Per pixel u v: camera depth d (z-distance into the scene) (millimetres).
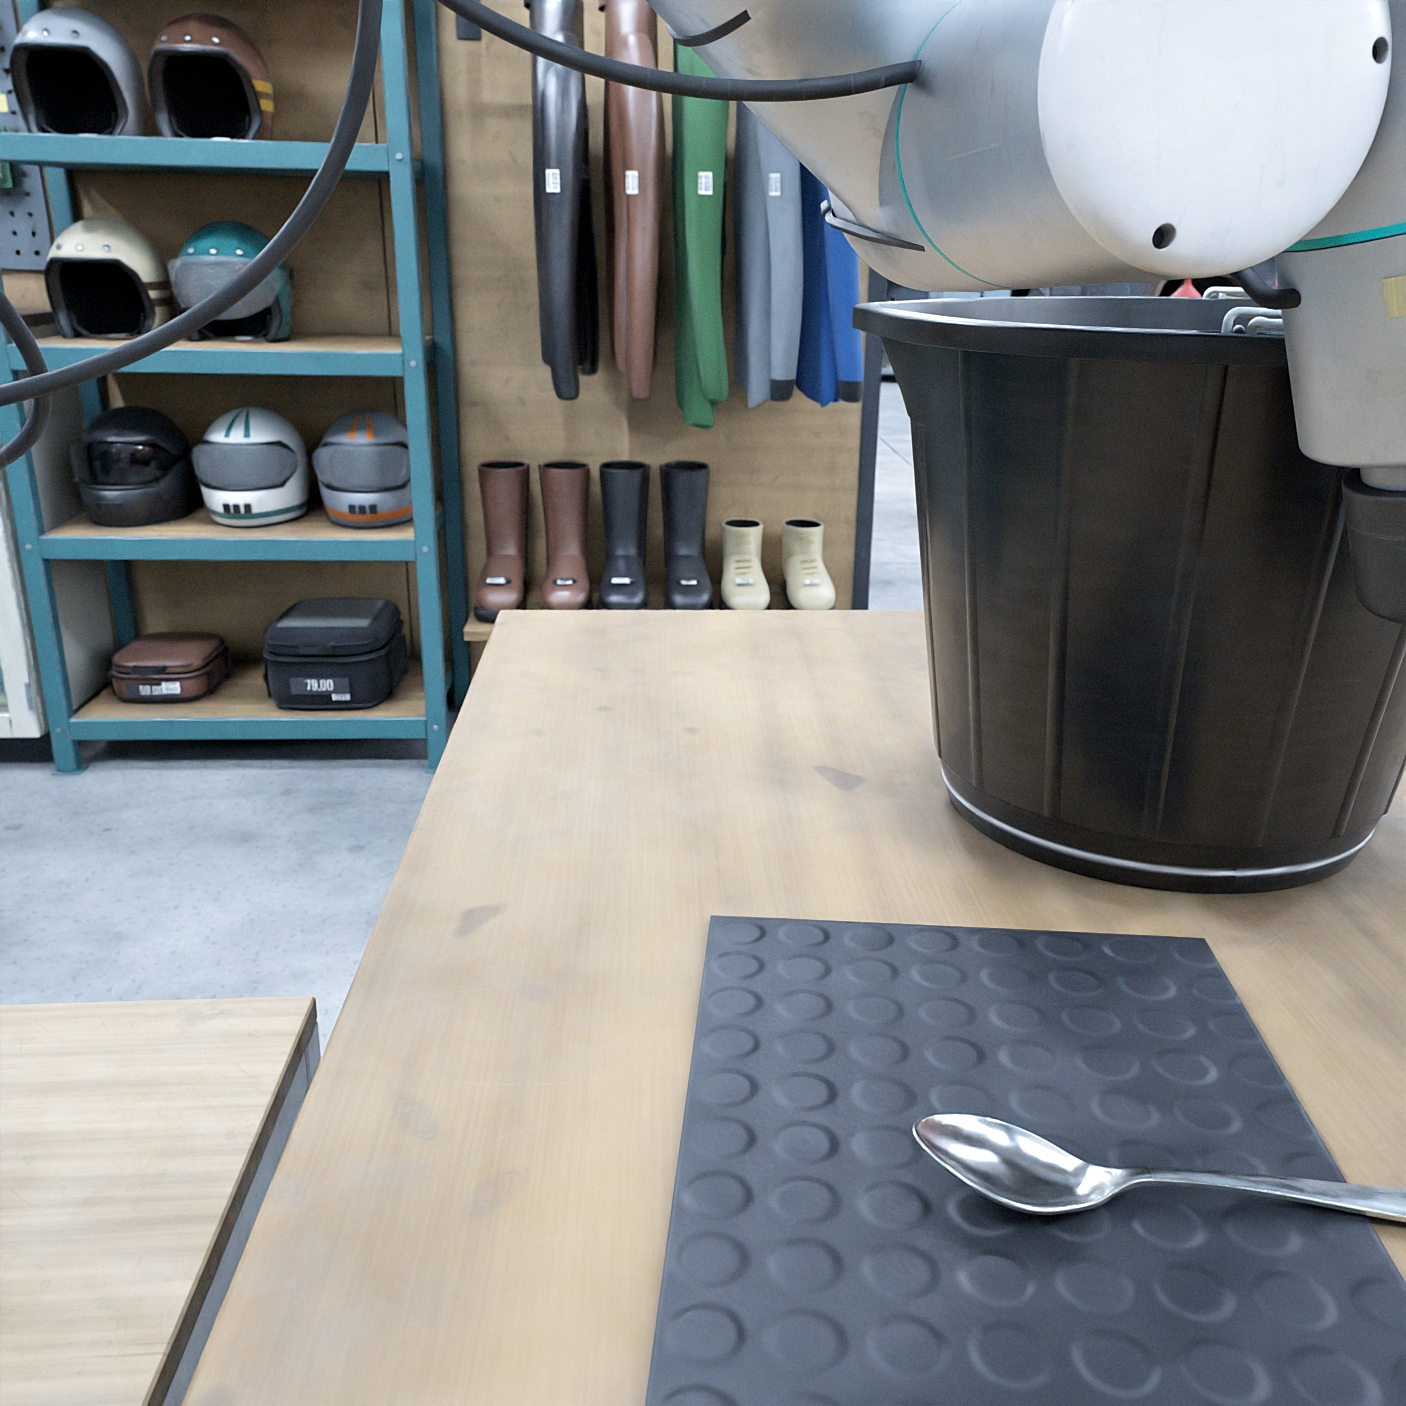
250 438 2675
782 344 2390
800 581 2853
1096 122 347
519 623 1077
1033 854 676
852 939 593
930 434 648
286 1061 727
